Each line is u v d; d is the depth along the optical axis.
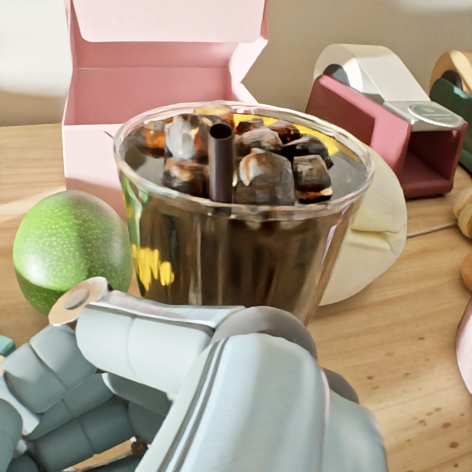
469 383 0.257
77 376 0.105
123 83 0.504
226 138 0.139
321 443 0.057
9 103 0.568
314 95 0.536
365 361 0.283
